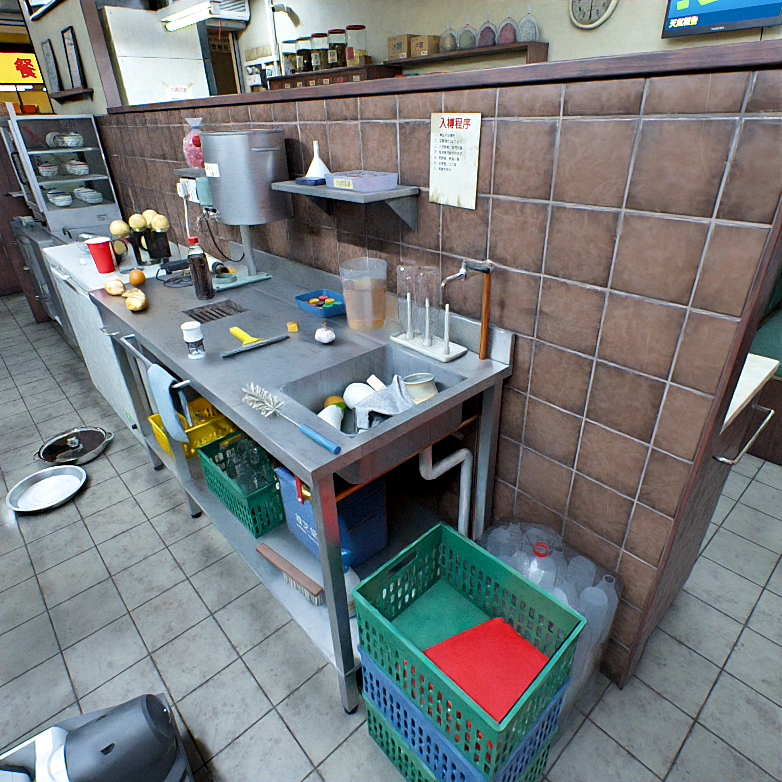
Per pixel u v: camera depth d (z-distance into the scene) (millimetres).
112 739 977
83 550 1879
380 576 1053
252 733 1303
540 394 1222
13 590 1726
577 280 1043
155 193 2713
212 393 1165
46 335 3808
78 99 3150
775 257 801
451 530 1149
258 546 1536
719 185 801
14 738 1307
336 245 1637
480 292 1250
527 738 934
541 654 1058
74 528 1982
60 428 2637
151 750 998
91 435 2472
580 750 1246
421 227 1323
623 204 923
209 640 1540
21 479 2266
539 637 1049
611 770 1207
